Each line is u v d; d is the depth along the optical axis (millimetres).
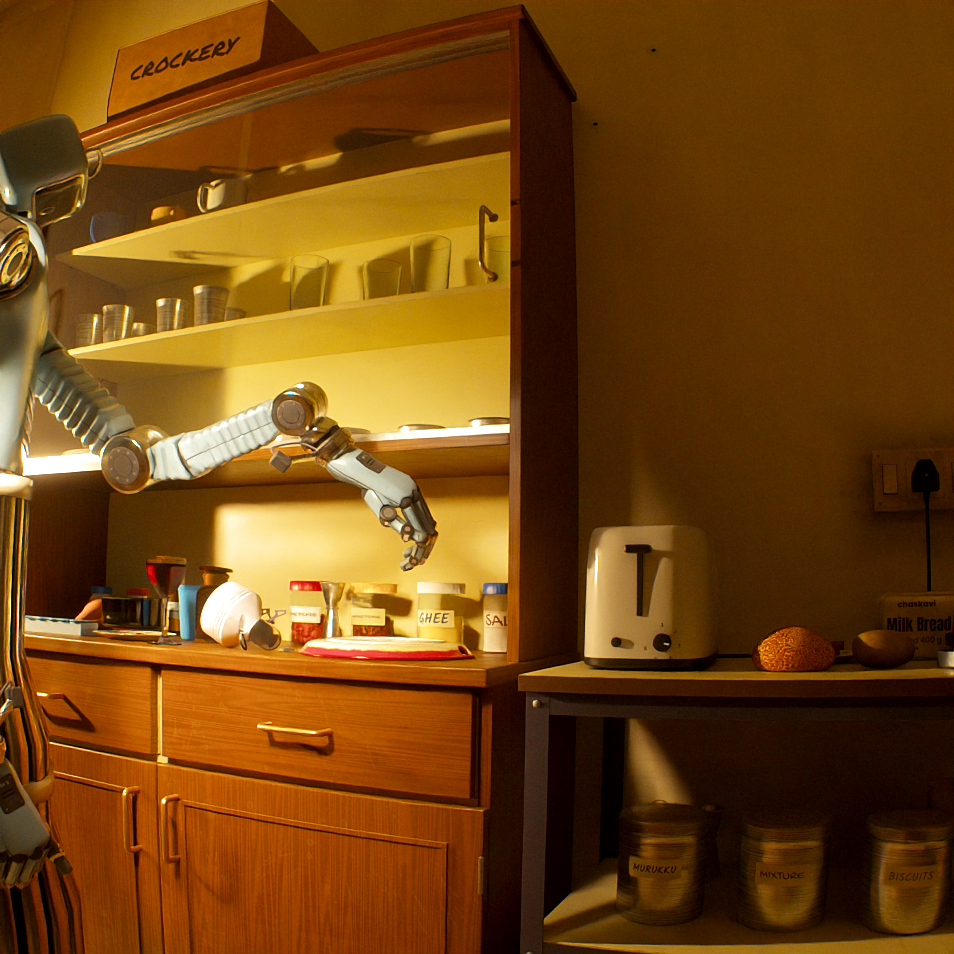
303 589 1619
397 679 1176
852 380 1412
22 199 1135
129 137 1700
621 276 1588
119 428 1328
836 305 1434
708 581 1190
